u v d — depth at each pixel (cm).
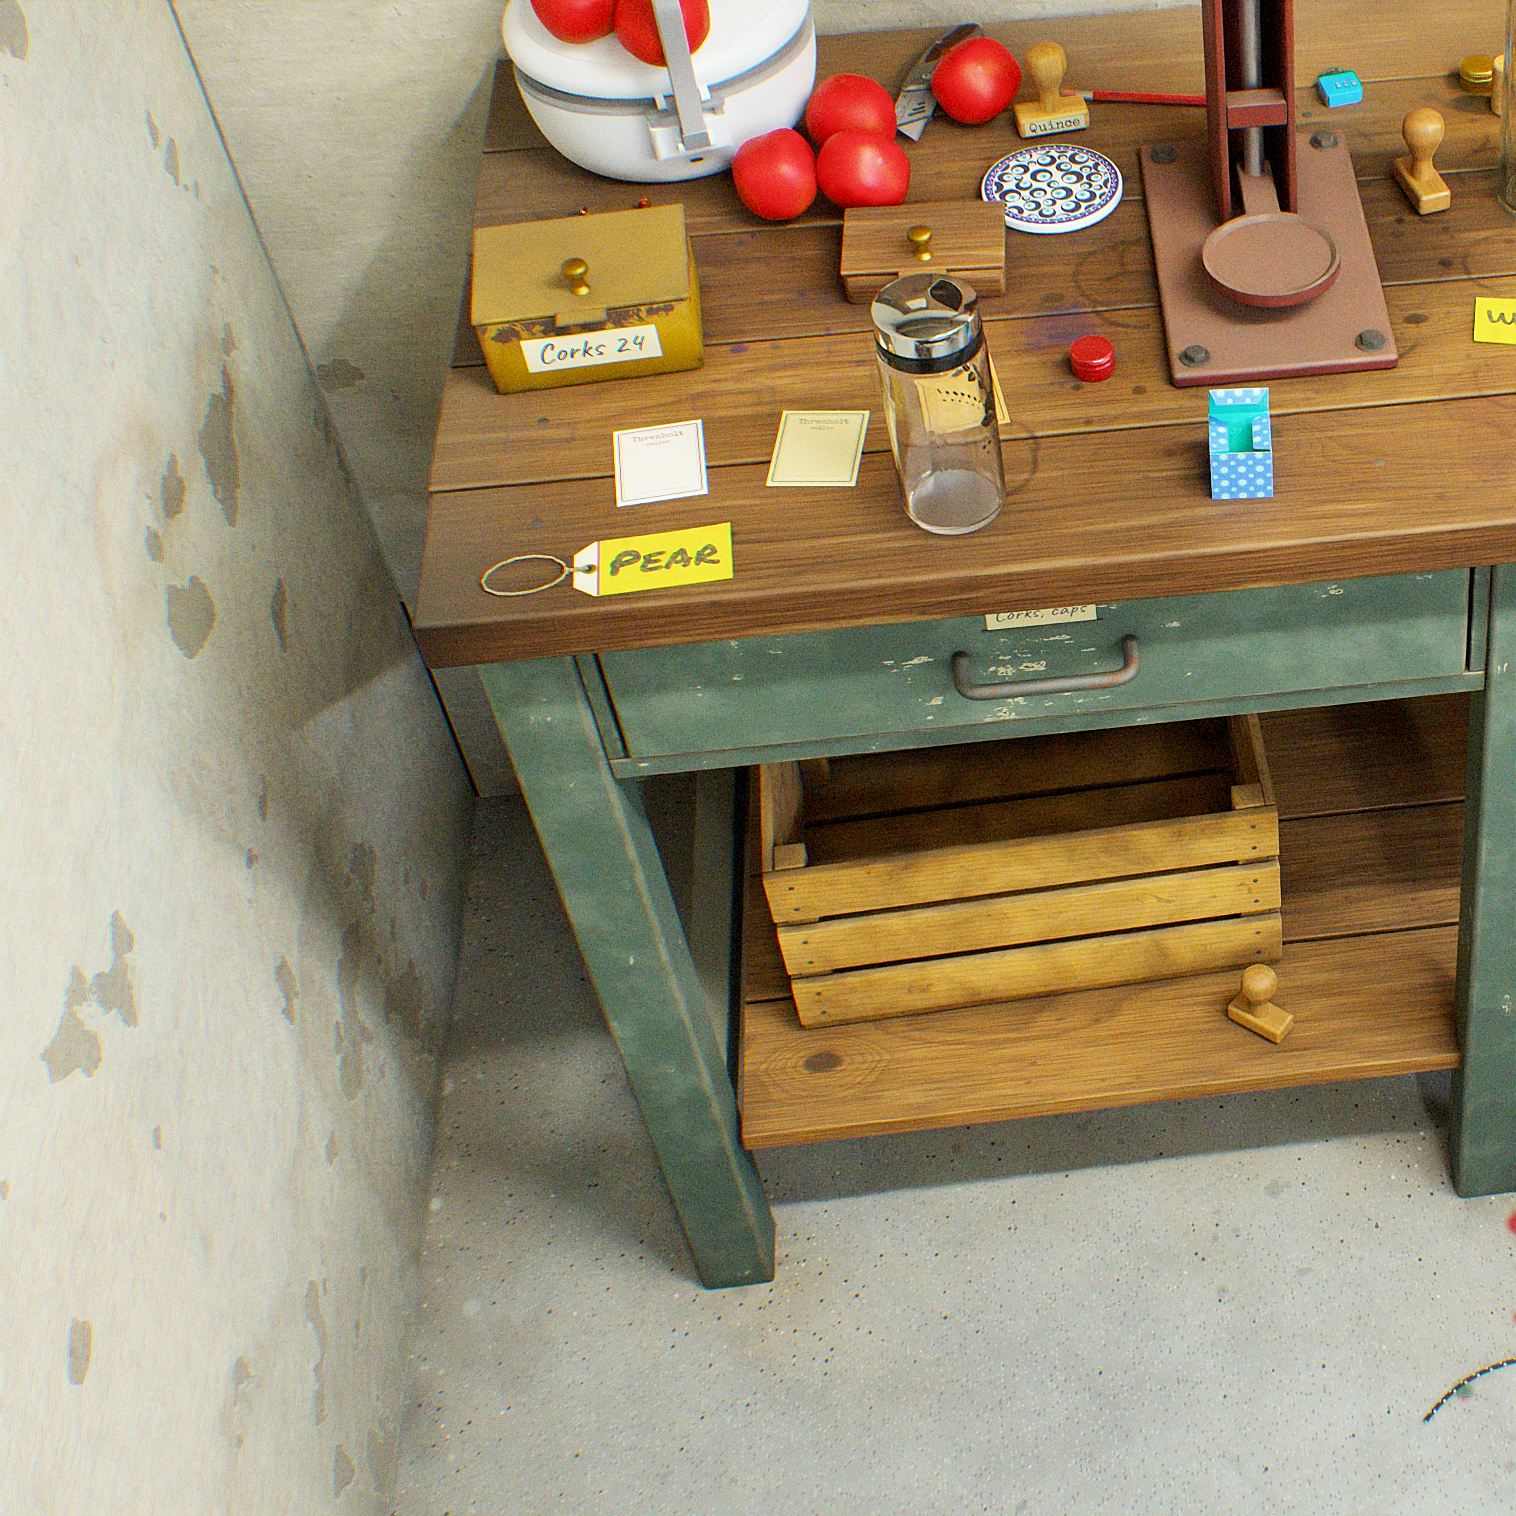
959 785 227.7
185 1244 166.7
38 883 149.8
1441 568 160.4
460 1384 210.8
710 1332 214.0
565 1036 234.8
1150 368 168.4
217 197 194.5
